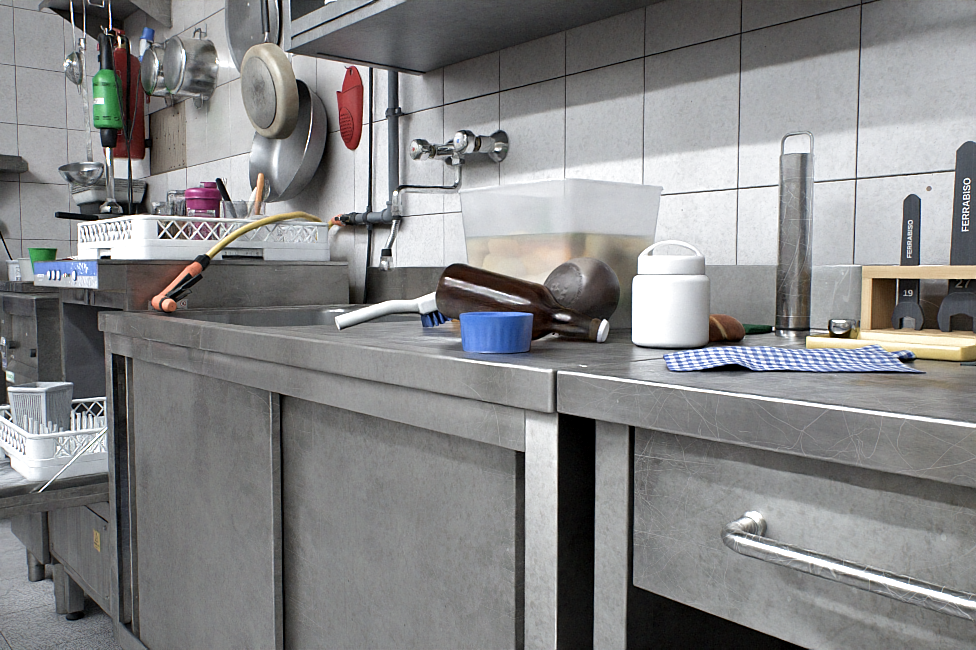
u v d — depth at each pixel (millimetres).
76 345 2347
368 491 1112
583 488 823
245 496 1354
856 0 1266
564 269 1181
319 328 1374
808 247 1196
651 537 745
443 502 988
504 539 908
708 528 699
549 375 785
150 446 1686
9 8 3774
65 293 2287
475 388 868
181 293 1904
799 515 636
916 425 535
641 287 1029
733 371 761
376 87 2253
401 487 1053
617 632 774
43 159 3890
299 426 1251
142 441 1722
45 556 2360
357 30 1702
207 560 1485
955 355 838
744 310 1403
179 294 1902
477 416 886
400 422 1049
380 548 1096
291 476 1277
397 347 994
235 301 2060
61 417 2216
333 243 2457
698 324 1016
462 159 1911
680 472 718
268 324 2027
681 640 935
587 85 1682
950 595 508
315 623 1239
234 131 2936
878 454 554
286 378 1212
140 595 1771
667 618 917
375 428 1093
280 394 1293
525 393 811
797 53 1340
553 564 808
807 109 1332
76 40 3952
